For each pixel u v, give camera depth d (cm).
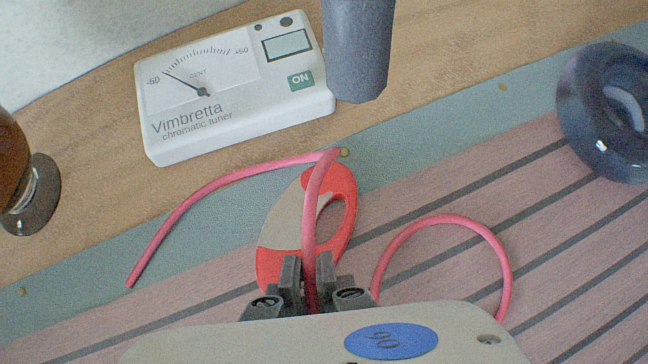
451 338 10.2
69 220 32.0
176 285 29.8
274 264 29.2
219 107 31.2
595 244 29.6
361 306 14.7
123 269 30.4
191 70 32.3
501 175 31.6
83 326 28.9
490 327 10.6
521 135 32.5
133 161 33.4
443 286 29.2
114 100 35.3
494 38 35.9
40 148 34.2
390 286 29.4
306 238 19.7
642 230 29.7
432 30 36.3
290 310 16.3
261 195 31.8
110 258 30.7
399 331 10.7
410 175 31.8
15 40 29.7
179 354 10.7
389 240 30.4
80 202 32.5
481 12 36.8
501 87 33.9
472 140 32.7
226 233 31.0
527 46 35.6
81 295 29.8
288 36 32.9
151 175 33.0
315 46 32.7
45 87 35.7
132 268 30.4
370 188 31.7
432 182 31.6
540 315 28.3
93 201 32.4
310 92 31.4
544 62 34.7
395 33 36.3
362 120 33.8
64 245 31.4
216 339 11.4
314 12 37.2
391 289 29.3
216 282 29.8
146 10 34.3
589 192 30.9
